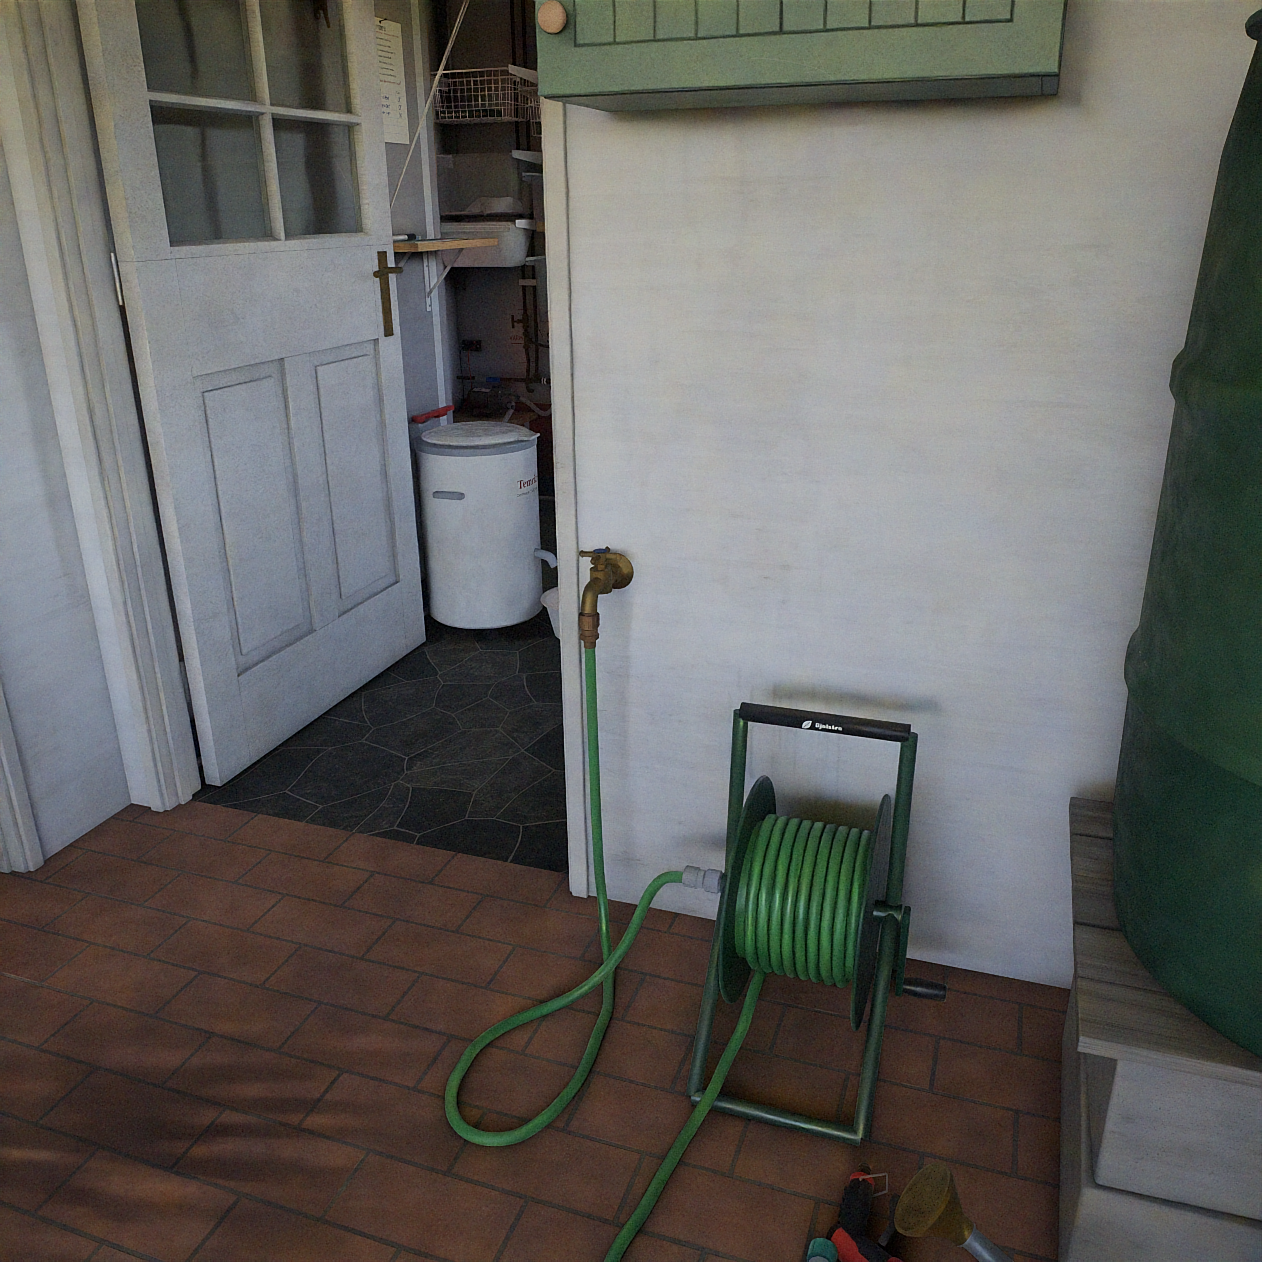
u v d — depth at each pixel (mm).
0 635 1957
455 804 2291
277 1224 1340
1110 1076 1124
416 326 3177
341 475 2665
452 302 4488
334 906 1959
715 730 1779
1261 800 948
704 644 1732
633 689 1804
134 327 2018
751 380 1563
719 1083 1498
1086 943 1200
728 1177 1399
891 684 1651
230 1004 1717
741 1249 1301
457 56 4162
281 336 2382
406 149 3021
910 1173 1401
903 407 1505
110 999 1730
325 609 2655
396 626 2978
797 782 1762
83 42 1850
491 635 3162
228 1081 1564
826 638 1660
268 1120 1496
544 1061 1596
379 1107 1516
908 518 1556
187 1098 1534
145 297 2002
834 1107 1507
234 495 2305
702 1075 1515
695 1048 1526
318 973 1786
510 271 4389
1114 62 1286
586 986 1691
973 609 1570
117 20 1867
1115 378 1404
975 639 1584
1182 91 1274
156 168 1990
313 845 2149
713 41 1203
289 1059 1604
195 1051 1621
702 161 1481
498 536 3051
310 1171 1415
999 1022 1659
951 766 1664
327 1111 1510
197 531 2202
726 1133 1467
